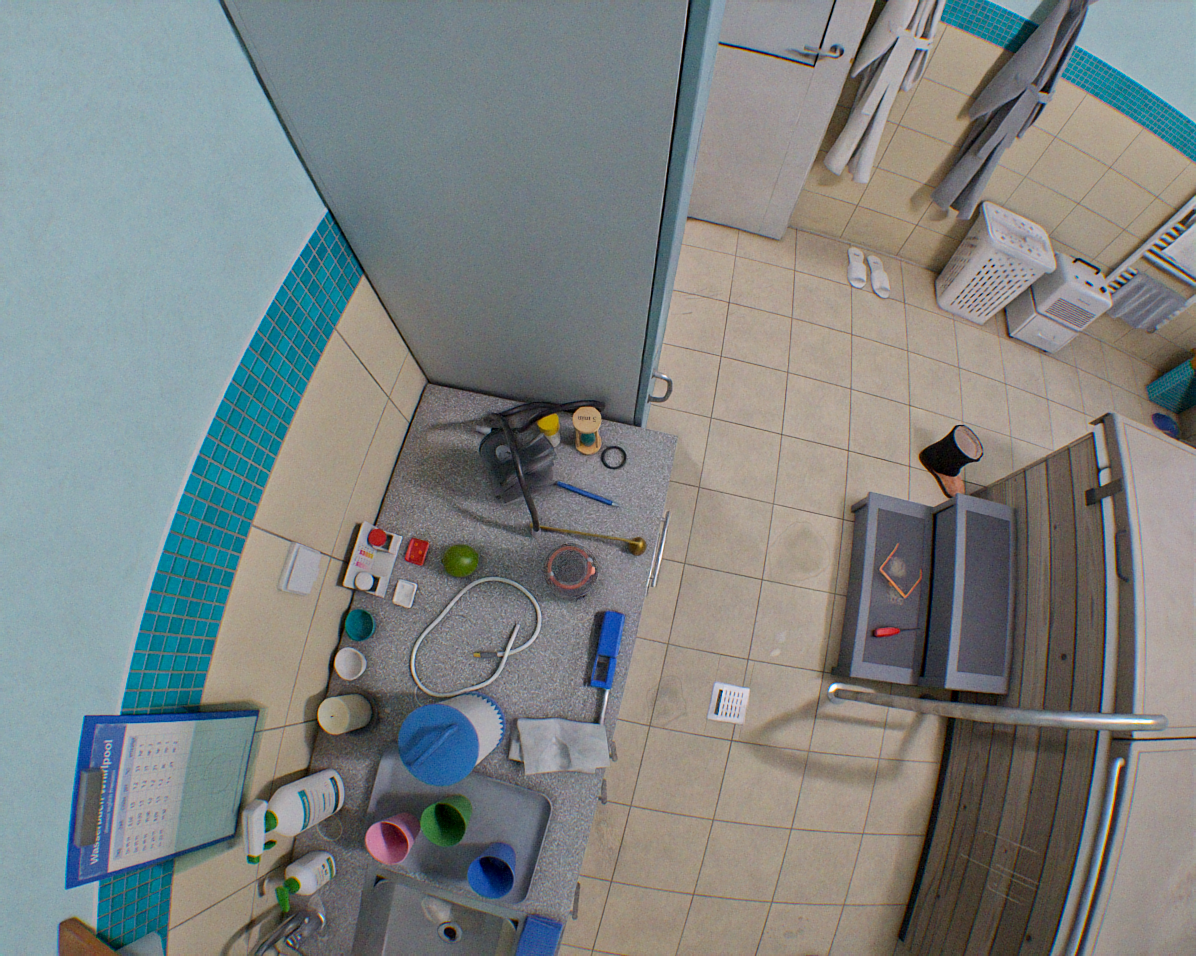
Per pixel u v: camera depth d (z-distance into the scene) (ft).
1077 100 4.129
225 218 1.513
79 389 1.097
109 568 1.305
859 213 7.328
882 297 7.555
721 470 6.569
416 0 1.105
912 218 7.044
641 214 1.830
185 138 1.198
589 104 1.410
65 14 0.609
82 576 1.188
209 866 1.783
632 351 2.771
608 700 3.012
